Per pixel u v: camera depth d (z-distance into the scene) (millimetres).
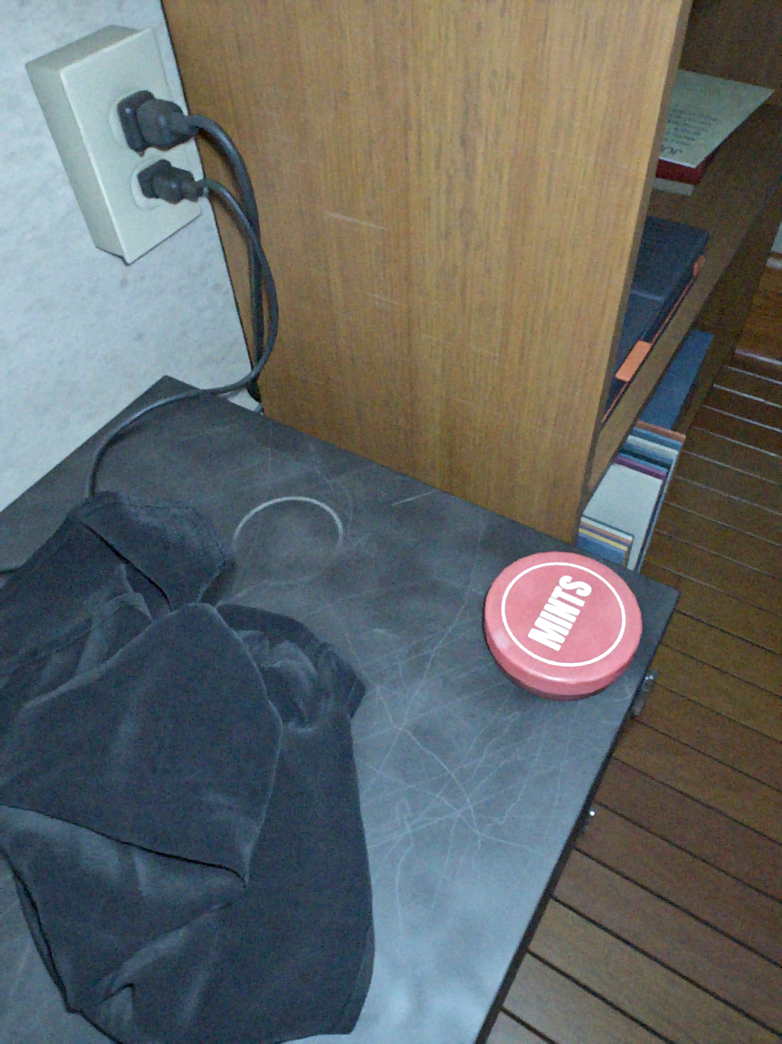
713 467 1153
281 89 443
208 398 516
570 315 443
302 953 291
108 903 291
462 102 389
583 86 352
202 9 434
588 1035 708
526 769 344
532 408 510
